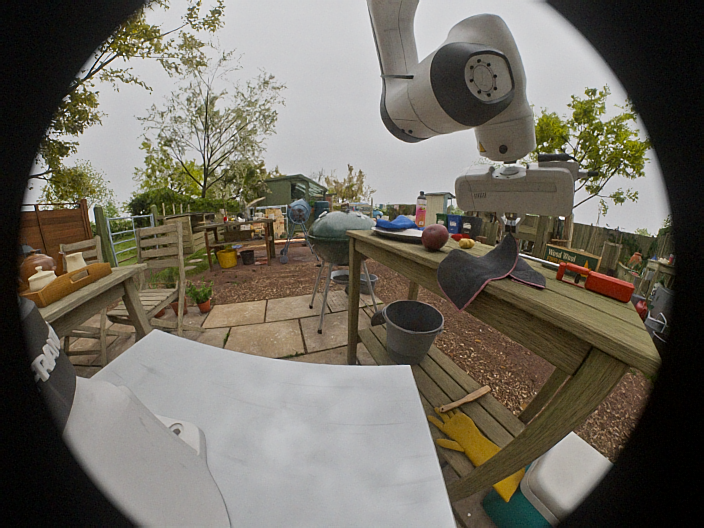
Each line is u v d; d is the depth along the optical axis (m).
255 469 0.074
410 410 0.125
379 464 0.084
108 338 0.797
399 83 0.158
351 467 0.083
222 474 0.064
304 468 0.080
